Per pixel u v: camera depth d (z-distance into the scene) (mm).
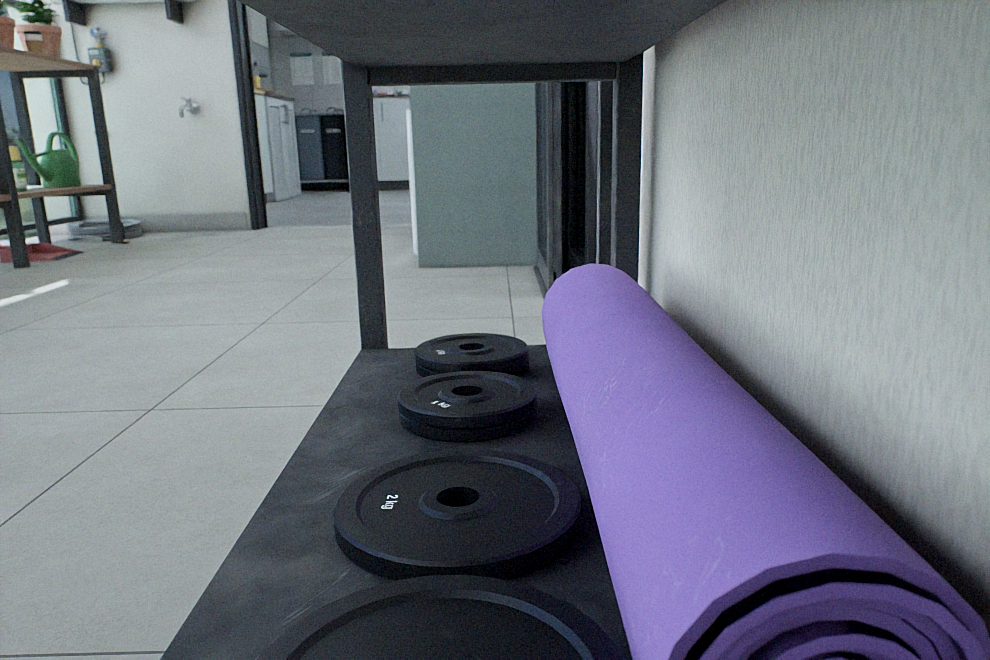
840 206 401
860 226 380
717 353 632
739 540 257
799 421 463
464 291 2109
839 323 406
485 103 2411
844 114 394
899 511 349
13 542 793
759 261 526
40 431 1111
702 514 283
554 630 326
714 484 296
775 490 280
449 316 1802
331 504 510
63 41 3669
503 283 2217
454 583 358
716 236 627
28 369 1437
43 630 644
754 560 244
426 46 664
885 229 356
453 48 682
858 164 380
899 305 345
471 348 821
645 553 296
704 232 662
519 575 420
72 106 3745
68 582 716
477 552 415
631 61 829
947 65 304
